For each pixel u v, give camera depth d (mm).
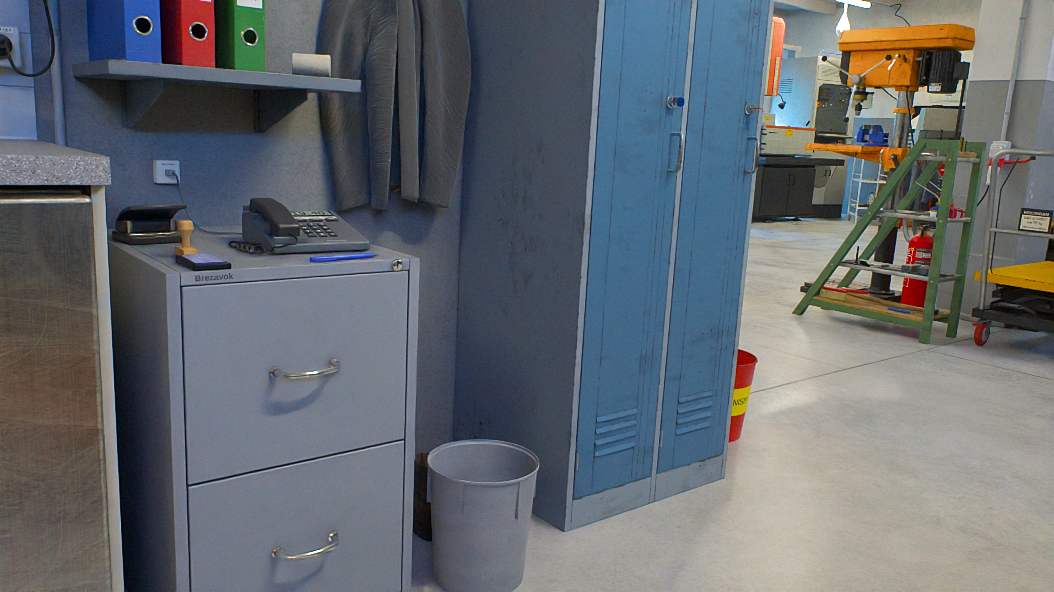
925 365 3837
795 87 11075
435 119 2077
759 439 2776
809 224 10254
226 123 1870
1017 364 3942
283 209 1587
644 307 2090
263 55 1601
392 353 1588
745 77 2165
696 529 2115
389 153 2003
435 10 2043
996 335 4546
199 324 1351
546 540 2019
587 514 2101
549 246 2015
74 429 1228
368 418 1581
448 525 1730
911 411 3155
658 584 1847
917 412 3146
